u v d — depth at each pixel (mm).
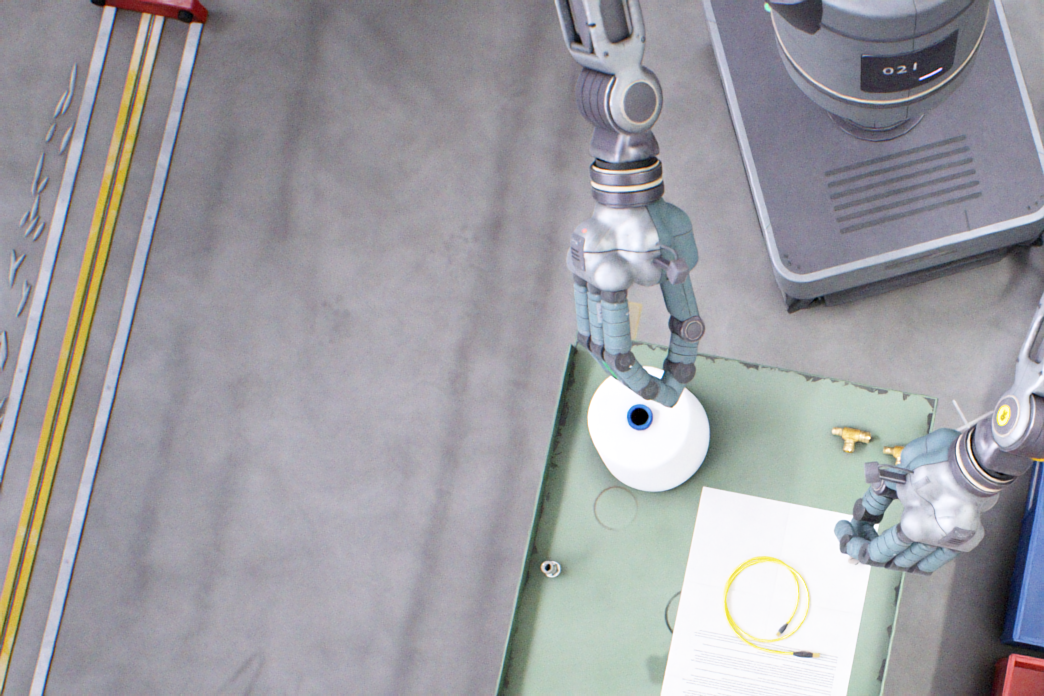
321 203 3099
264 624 3021
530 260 3087
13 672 3014
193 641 3019
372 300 3081
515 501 3042
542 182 3102
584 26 1671
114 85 3124
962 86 2825
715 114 3114
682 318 1882
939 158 2812
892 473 1864
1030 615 3006
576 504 2316
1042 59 3122
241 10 3137
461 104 3117
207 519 3041
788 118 2821
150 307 3081
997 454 1790
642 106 1710
